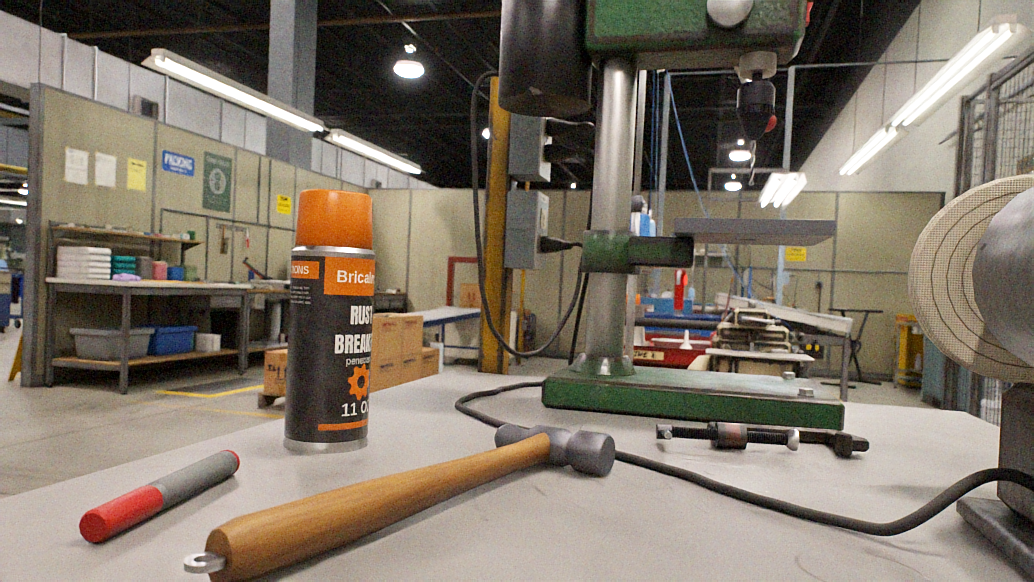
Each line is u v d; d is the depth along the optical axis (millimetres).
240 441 569
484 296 941
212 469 438
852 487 515
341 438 546
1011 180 521
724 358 1443
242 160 8302
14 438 4129
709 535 396
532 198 1067
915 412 894
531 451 499
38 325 5898
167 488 392
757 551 375
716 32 793
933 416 869
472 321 8765
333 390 542
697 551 371
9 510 388
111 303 6594
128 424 4624
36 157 5827
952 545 401
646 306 5377
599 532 392
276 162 8943
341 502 343
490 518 407
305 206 547
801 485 513
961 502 449
